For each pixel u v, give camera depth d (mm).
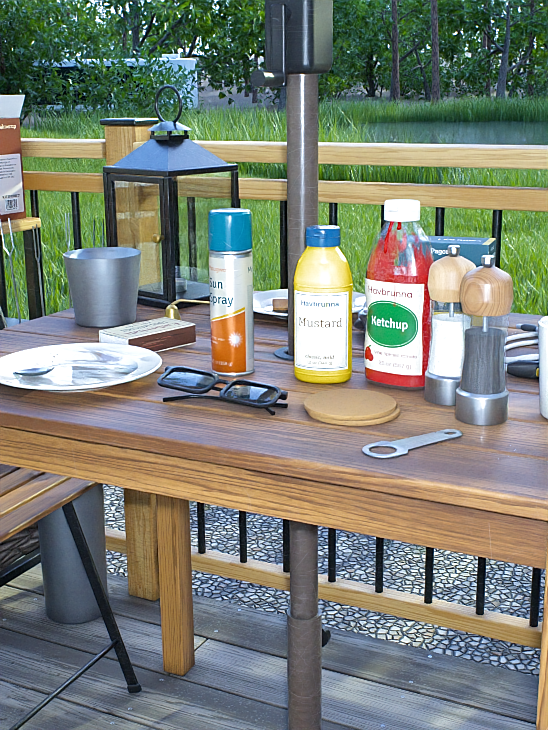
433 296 1069
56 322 1495
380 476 896
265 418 1056
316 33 1168
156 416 1060
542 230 10201
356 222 10343
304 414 1061
